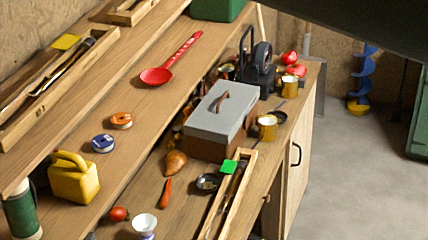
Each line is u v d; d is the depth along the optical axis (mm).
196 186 2275
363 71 3919
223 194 2201
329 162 3678
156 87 2036
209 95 2480
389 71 3990
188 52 2223
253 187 2260
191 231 2088
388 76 4013
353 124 3984
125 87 2042
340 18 575
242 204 2188
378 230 3213
